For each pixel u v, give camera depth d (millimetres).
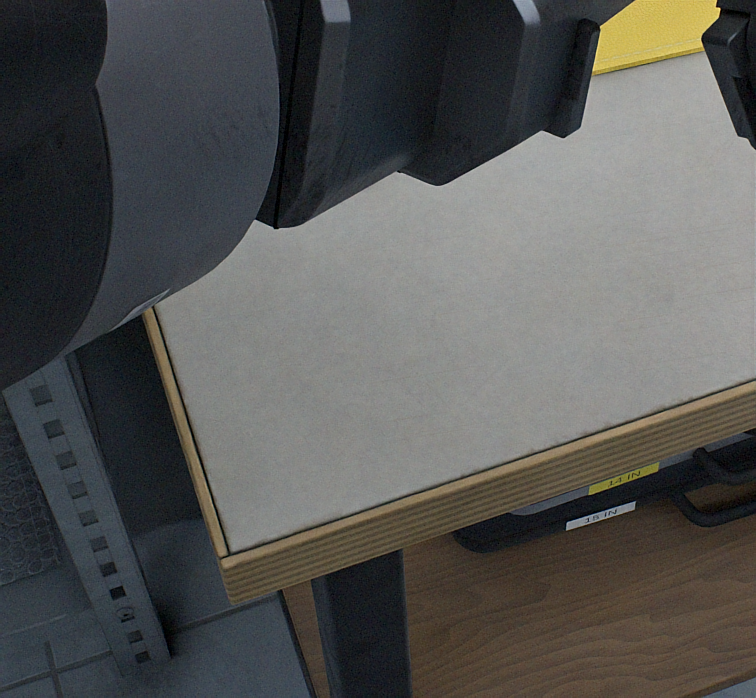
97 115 262
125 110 267
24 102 227
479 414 589
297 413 588
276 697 1312
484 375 597
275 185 326
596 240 627
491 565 1115
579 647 1087
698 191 639
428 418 588
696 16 680
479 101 347
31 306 260
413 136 347
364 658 753
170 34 276
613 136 652
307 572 582
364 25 316
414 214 632
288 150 323
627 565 1117
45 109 233
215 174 289
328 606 700
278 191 326
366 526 571
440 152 355
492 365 599
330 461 579
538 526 1102
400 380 595
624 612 1100
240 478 575
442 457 580
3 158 242
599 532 1129
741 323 610
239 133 291
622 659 1084
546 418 589
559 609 1100
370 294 613
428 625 1093
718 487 1147
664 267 622
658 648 1088
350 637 730
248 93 292
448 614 1097
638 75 668
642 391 595
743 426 616
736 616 1100
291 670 1323
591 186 640
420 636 1089
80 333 282
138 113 269
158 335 604
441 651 1084
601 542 1125
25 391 984
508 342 604
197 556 1371
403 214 632
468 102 349
